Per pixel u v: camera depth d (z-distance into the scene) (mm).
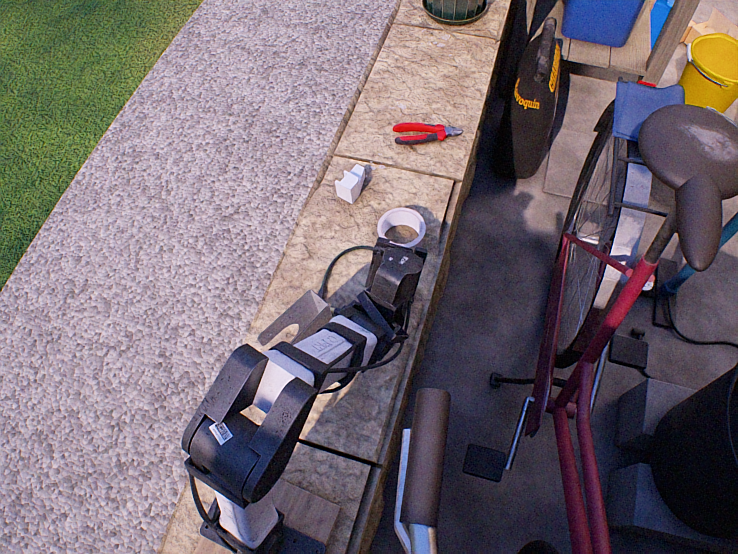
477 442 1408
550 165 1818
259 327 957
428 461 404
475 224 1734
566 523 1293
